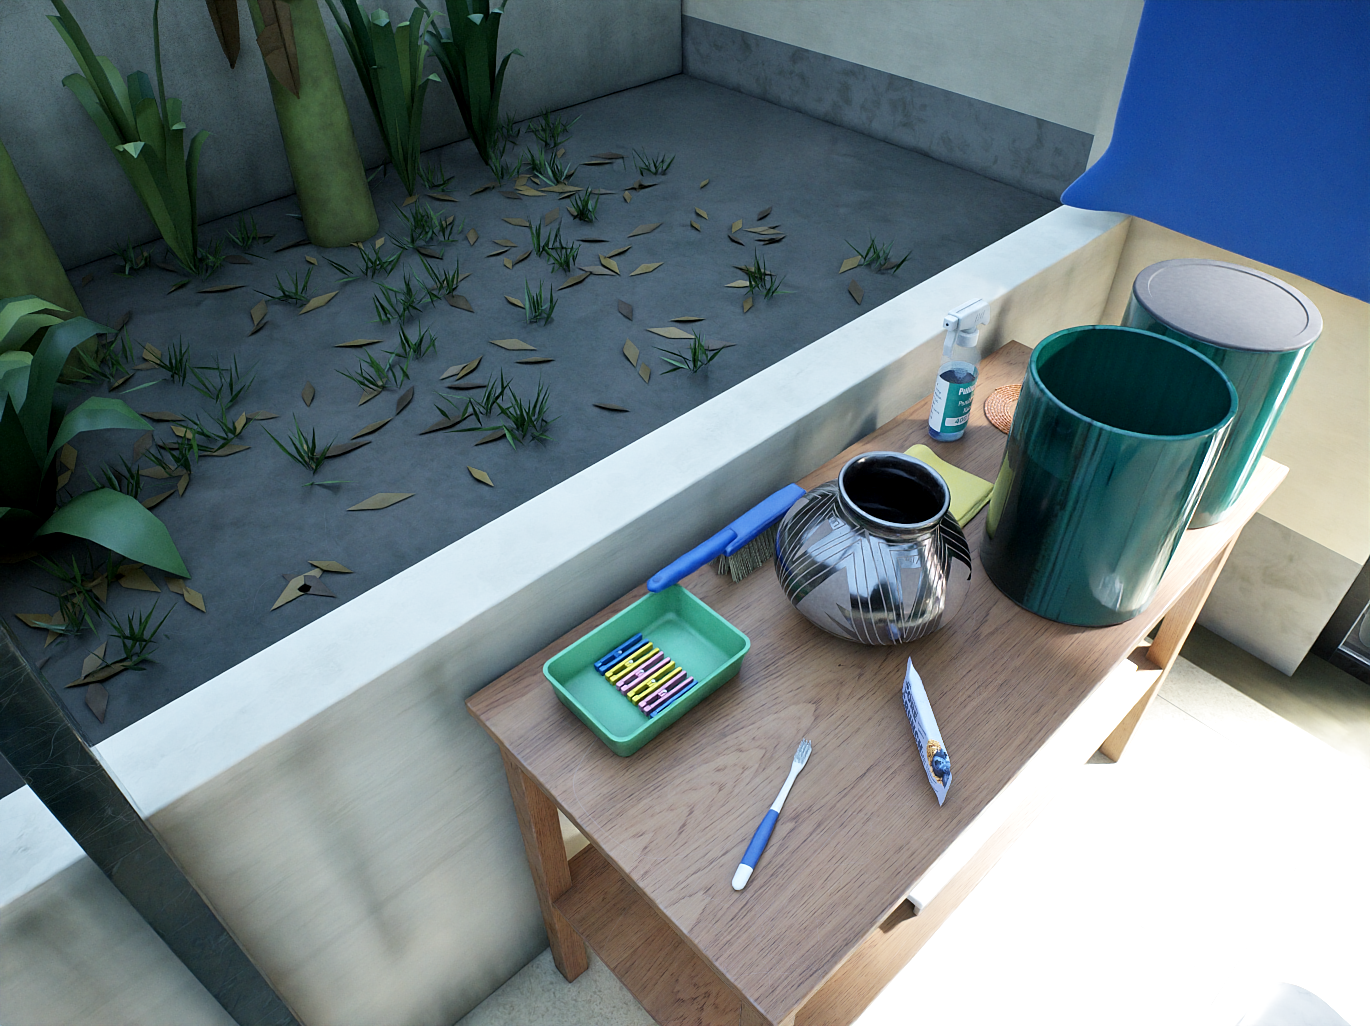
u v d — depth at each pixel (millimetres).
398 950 1309
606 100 4637
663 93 4707
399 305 3160
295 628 2106
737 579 1249
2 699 659
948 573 1079
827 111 4391
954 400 1414
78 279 3340
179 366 2901
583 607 1214
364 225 3498
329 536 2327
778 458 1365
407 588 1107
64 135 3170
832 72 4265
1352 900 1674
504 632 1128
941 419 1442
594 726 1048
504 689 1123
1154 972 1590
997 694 1112
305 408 2728
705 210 3685
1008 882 1719
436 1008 1469
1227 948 1617
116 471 2410
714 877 947
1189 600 1595
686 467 1269
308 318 3105
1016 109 3702
